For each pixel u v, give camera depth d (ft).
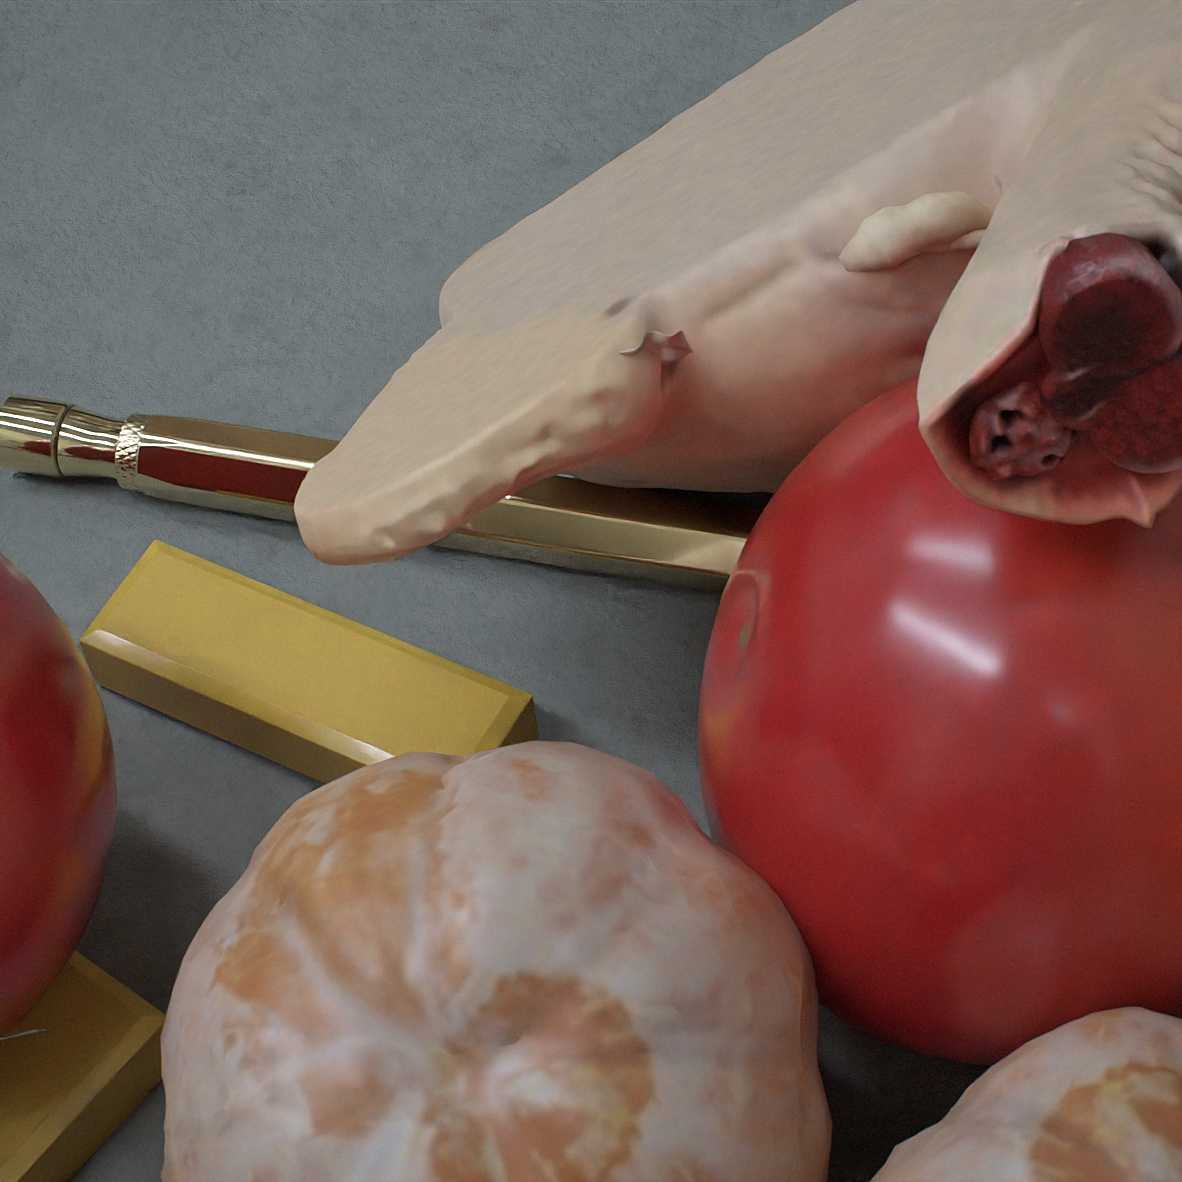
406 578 1.284
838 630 0.979
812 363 1.080
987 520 0.965
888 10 1.269
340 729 1.200
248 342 1.370
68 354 1.375
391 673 1.214
